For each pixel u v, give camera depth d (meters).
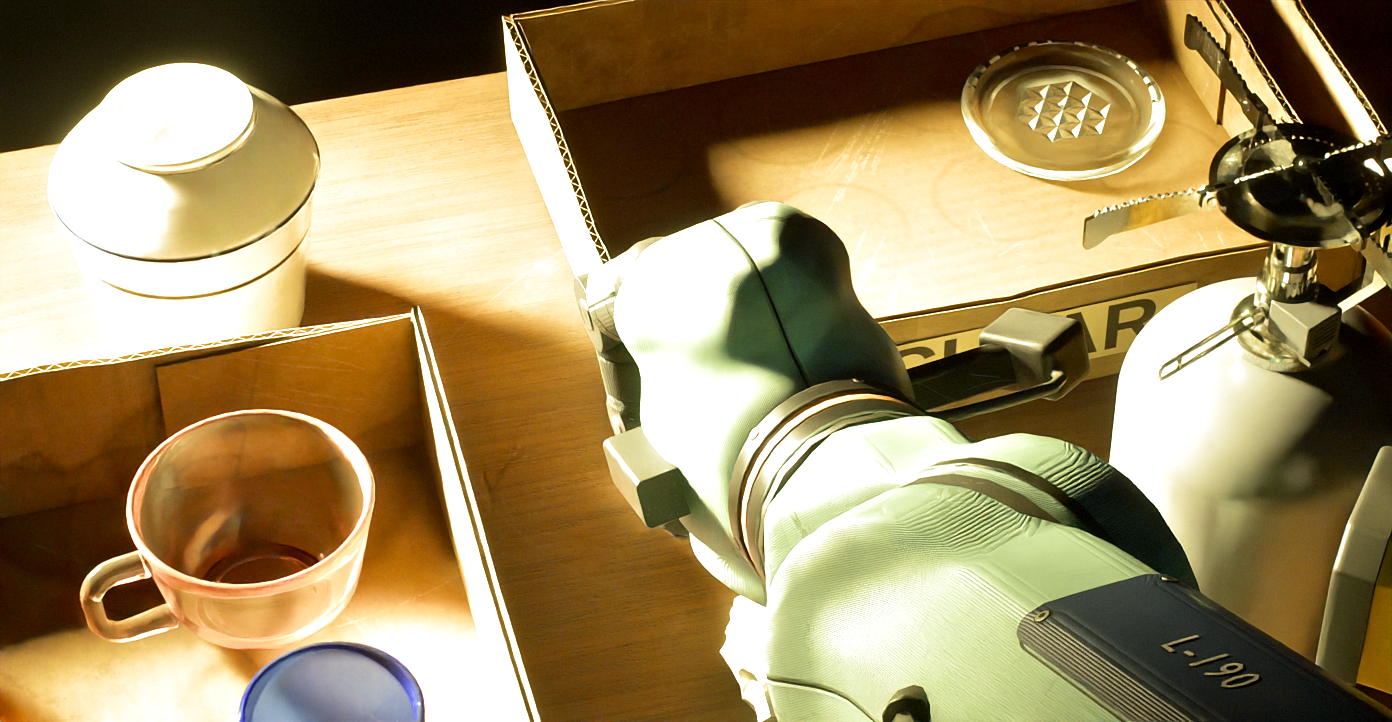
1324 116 1.441
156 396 1.285
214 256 1.304
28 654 1.254
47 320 1.394
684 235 0.890
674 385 0.880
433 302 1.400
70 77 2.688
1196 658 0.649
